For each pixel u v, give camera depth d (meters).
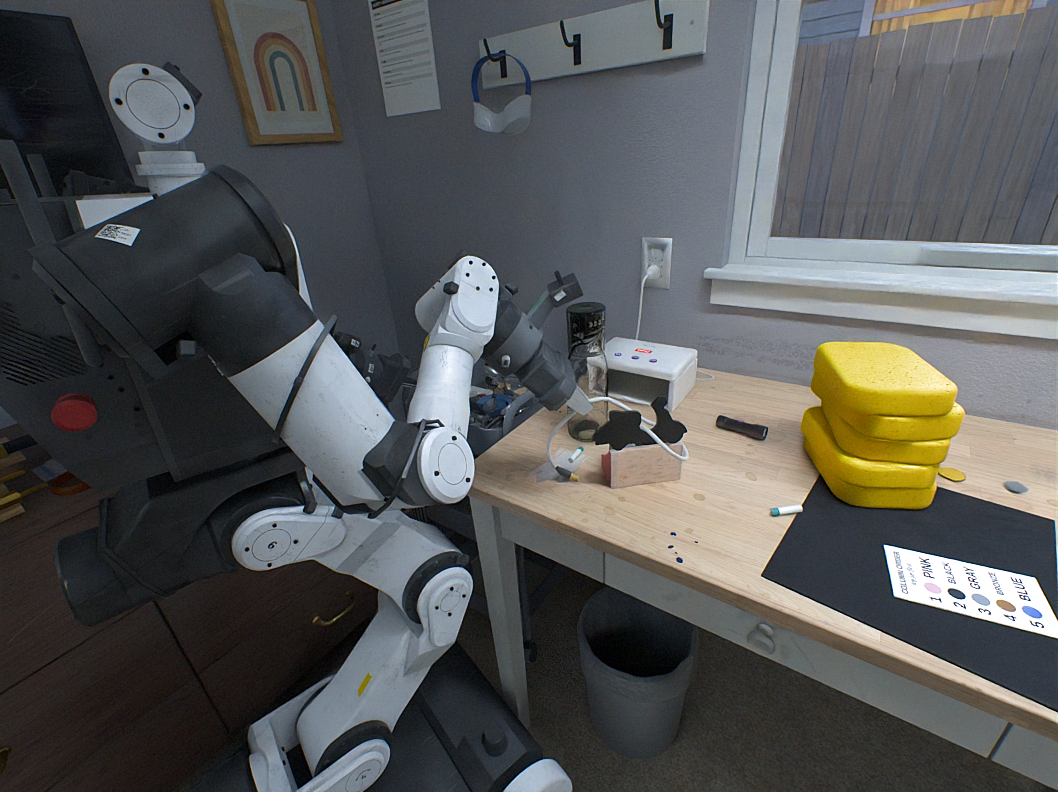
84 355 0.440
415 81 1.346
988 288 0.836
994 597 0.571
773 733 1.163
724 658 1.337
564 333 1.406
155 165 0.513
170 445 0.532
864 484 0.694
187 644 0.976
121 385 0.495
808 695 1.235
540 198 1.277
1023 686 0.483
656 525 0.724
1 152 0.373
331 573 1.232
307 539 0.688
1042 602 0.561
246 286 0.383
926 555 0.632
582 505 0.775
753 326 1.100
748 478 0.806
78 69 0.977
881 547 0.652
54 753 0.831
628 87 1.051
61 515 0.764
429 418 0.555
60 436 0.477
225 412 0.552
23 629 0.764
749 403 1.026
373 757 0.891
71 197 0.524
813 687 1.251
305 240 1.496
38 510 0.763
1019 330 0.840
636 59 1.004
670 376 0.984
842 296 0.968
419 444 0.487
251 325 0.388
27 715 0.790
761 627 0.648
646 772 1.110
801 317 1.037
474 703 1.083
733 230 1.087
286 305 0.406
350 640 1.470
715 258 1.089
